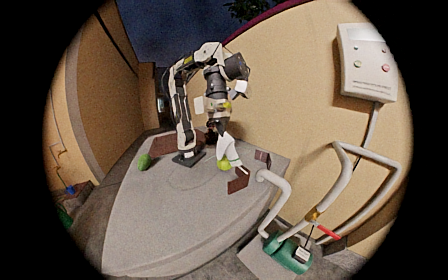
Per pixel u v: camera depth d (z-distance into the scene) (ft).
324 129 0.876
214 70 0.603
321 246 0.645
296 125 1.227
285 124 1.382
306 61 0.772
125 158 4.091
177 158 1.376
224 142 0.825
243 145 2.004
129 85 6.302
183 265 0.396
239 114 2.242
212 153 1.667
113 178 2.310
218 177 1.073
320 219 0.890
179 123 1.161
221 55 0.496
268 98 1.511
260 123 1.810
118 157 3.920
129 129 6.547
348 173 0.279
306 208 1.170
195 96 4.524
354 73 0.281
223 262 0.865
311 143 1.074
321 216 0.886
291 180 1.445
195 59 0.655
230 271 0.690
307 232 1.067
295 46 0.776
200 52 0.580
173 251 0.288
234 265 0.804
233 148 0.822
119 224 0.286
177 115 1.114
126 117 6.009
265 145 1.831
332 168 0.819
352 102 0.474
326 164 0.899
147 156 1.110
